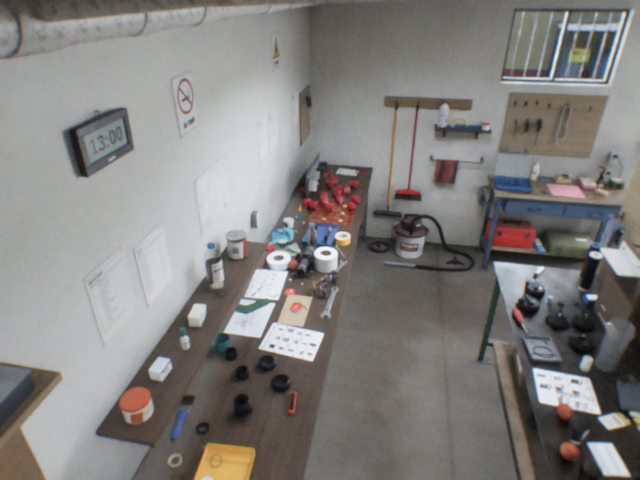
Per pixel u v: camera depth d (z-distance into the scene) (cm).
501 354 316.6
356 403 307.1
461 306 396.7
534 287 271.6
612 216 265.5
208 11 148.8
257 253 248.2
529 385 213.0
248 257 244.7
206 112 214.2
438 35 393.6
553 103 399.7
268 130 316.4
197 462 180.3
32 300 119.5
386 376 327.7
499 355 315.8
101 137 137.4
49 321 126.2
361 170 452.7
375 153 456.8
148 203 171.2
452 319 381.8
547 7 367.6
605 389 210.6
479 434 285.6
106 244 148.3
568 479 173.1
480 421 293.9
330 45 415.6
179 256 200.5
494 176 436.5
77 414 141.8
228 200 252.3
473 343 356.6
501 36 384.2
